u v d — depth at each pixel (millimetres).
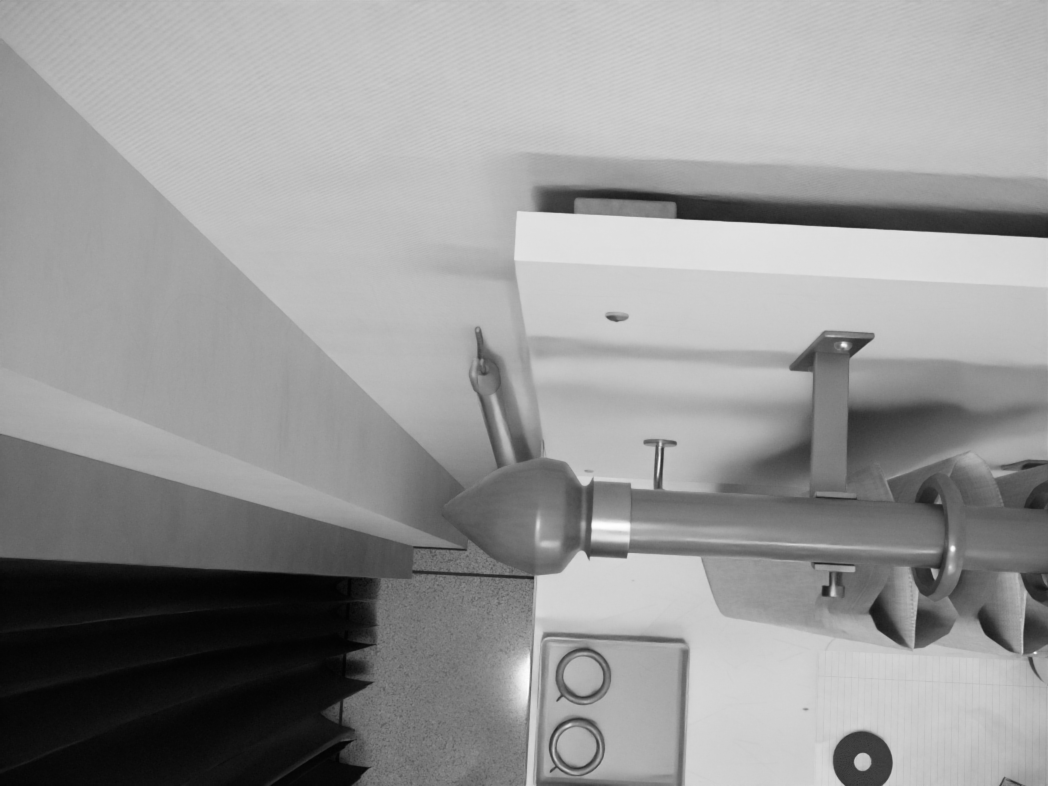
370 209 482
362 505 966
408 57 340
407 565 1903
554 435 835
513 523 450
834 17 304
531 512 448
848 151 394
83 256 404
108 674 973
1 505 539
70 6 319
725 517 459
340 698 1646
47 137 373
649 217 423
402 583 1963
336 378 837
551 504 448
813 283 401
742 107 363
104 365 427
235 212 495
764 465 957
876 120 368
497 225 495
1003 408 630
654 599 1117
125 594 977
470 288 603
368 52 338
